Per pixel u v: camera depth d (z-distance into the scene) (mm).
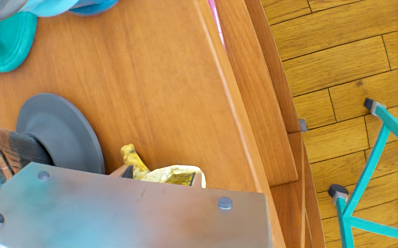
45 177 120
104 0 170
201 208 112
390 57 731
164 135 203
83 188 118
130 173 188
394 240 886
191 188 125
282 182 535
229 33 483
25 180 117
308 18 780
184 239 94
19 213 94
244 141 188
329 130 860
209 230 99
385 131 621
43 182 118
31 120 224
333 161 884
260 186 196
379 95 778
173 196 119
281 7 794
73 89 216
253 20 752
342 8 738
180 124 197
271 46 760
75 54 206
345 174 883
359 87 792
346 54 777
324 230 964
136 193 119
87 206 106
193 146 199
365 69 770
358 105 809
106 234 92
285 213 439
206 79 182
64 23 201
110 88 205
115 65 198
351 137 843
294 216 421
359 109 811
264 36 757
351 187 889
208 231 99
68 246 83
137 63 193
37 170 127
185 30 176
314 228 880
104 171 220
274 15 808
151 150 210
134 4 181
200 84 184
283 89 785
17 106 244
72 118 209
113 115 211
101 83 206
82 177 126
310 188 845
